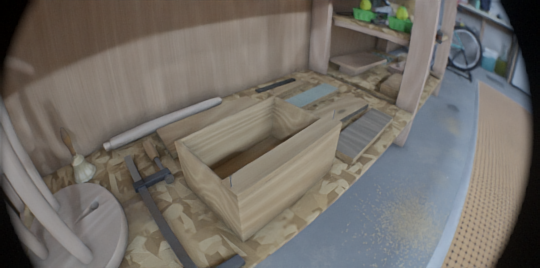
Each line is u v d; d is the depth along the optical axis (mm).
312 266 519
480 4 2017
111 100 602
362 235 585
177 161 595
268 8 831
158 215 438
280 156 403
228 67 845
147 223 433
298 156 412
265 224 444
